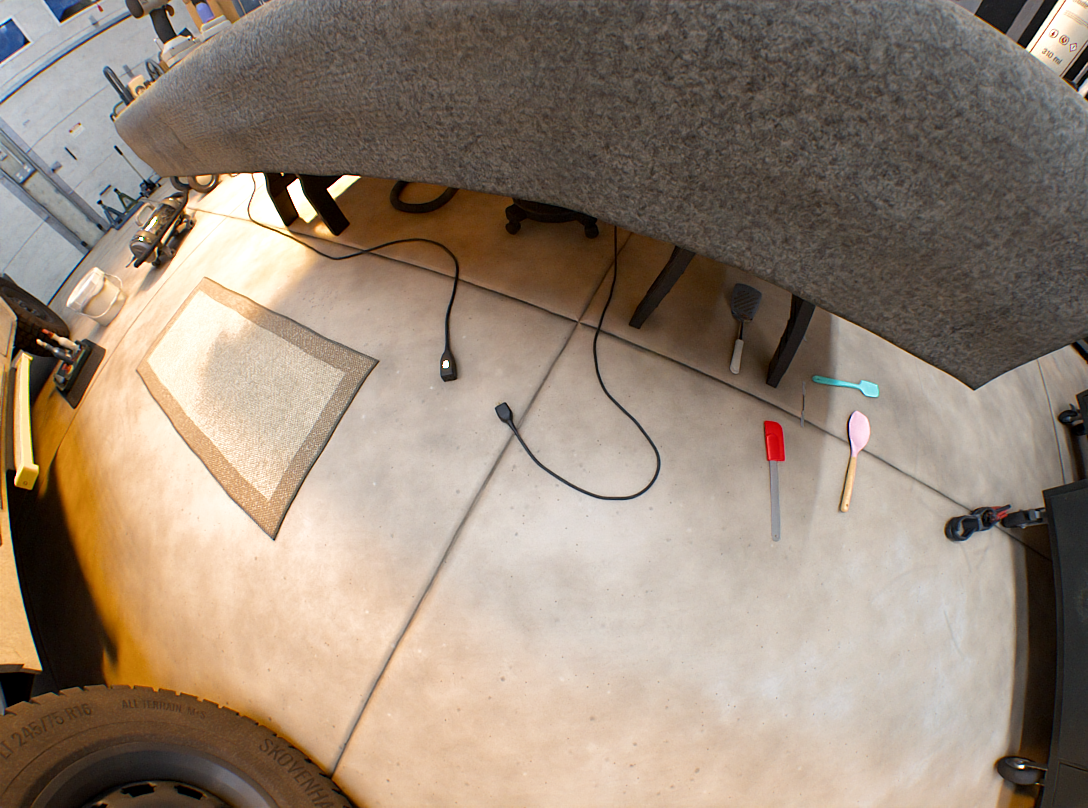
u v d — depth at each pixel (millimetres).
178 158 500
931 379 849
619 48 177
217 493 728
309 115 312
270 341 929
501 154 310
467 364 875
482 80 231
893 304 251
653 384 845
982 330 201
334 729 511
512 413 818
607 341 897
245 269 1113
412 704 553
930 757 393
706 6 130
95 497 691
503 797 470
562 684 579
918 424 784
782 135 186
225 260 1162
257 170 474
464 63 219
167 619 564
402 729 527
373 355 895
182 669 512
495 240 1071
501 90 236
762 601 630
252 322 971
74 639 457
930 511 676
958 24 64
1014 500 652
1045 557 550
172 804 178
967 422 780
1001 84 69
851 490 696
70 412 855
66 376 952
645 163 262
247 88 276
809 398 824
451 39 197
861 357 880
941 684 477
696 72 173
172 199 1180
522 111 252
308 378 865
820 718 503
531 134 275
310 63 235
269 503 718
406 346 904
